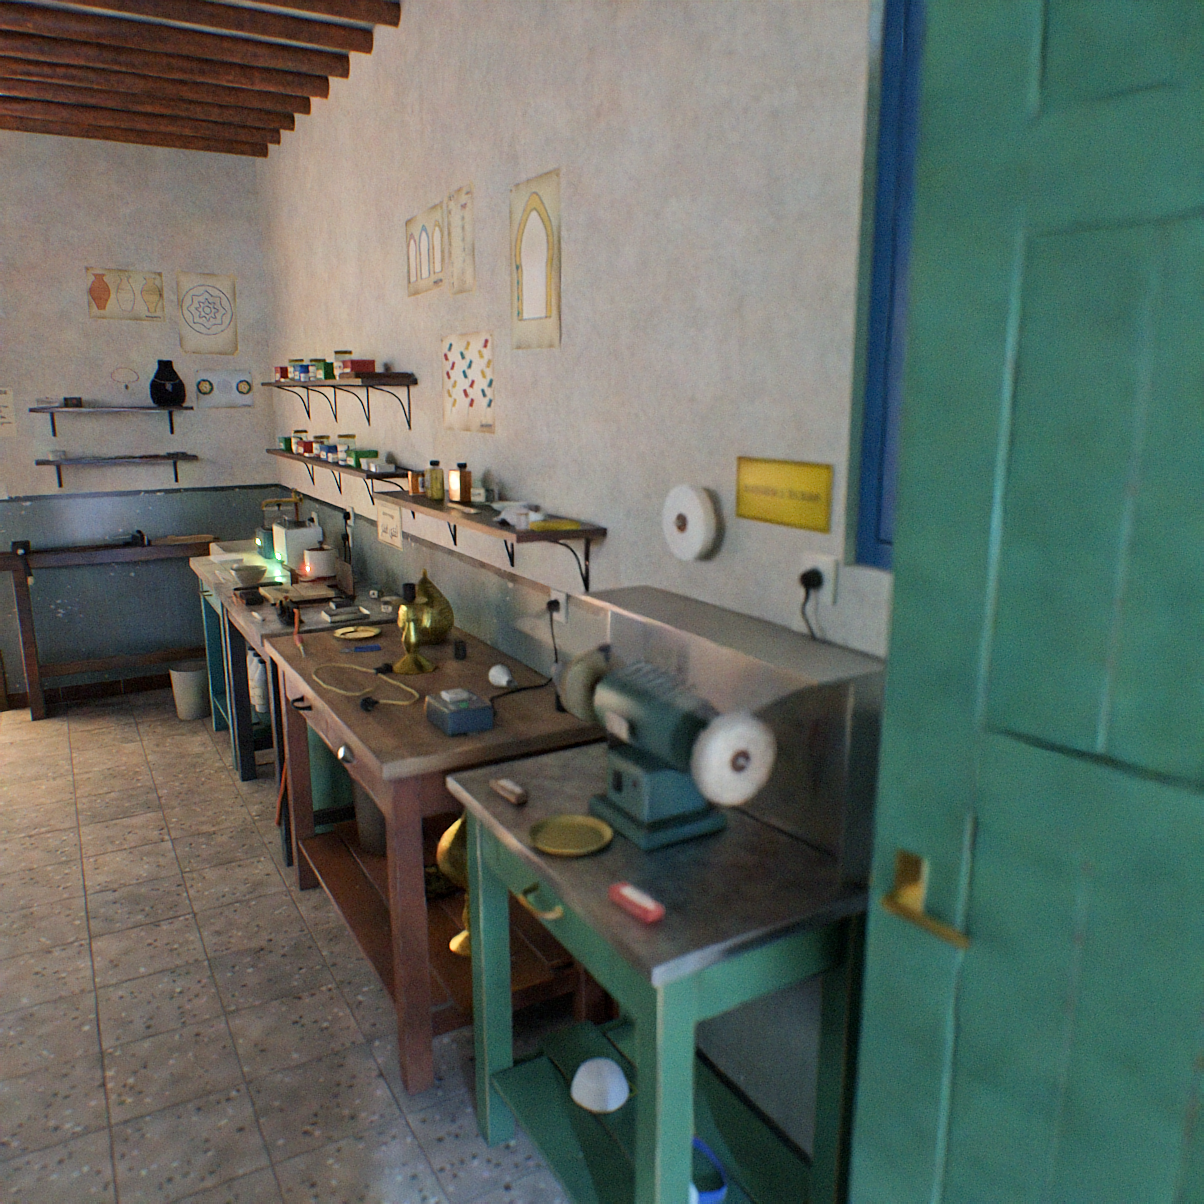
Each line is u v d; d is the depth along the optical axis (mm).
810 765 1708
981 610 1096
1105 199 931
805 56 1582
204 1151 2124
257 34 3209
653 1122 1450
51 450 4939
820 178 1584
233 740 4230
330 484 4528
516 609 2834
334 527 4549
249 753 4131
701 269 1888
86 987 2709
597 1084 1994
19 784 4110
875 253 1539
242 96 3989
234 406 5338
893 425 1547
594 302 2255
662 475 2088
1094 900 1048
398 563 3760
